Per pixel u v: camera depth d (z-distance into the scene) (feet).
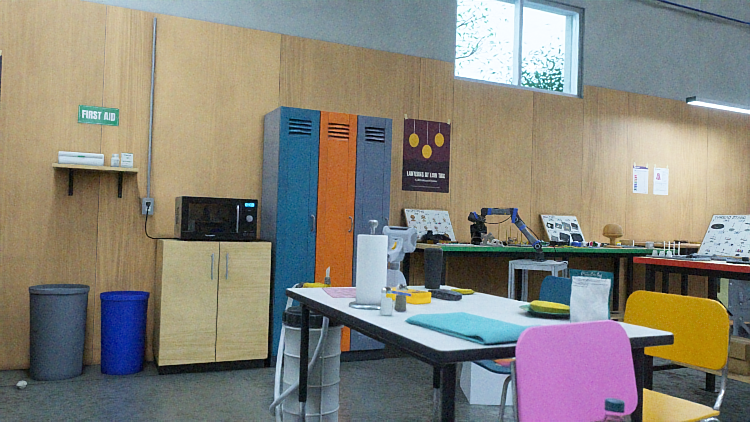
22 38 12.623
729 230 12.311
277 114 13.688
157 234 13.750
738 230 12.141
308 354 8.433
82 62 13.104
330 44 15.561
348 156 14.138
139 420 9.707
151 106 13.625
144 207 13.469
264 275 13.275
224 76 14.405
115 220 13.376
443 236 16.119
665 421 5.885
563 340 4.532
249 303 13.131
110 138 13.337
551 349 4.453
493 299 7.478
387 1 16.309
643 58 20.435
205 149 14.211
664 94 20.864
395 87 16.361
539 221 18.459
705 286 21.676
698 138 21.541
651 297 7.204
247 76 14.640
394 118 16.345
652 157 20.549
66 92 12.970
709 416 6.164
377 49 16.177
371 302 6.321
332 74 15.582
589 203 19.328
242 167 14.582
